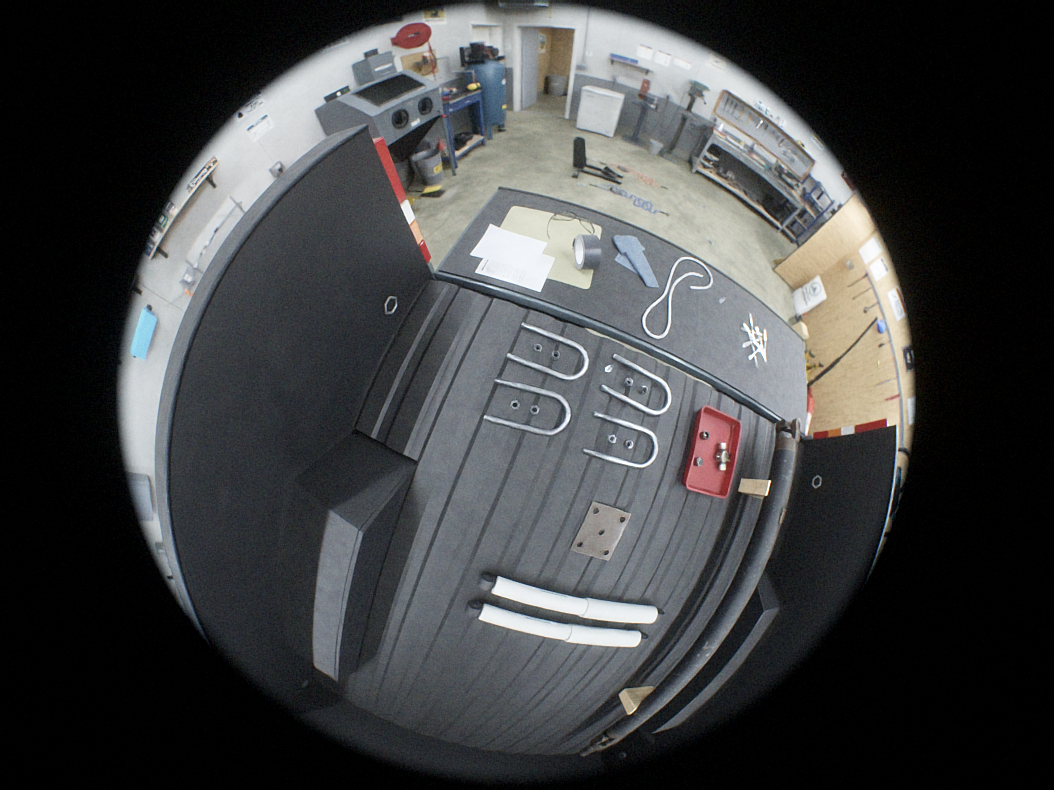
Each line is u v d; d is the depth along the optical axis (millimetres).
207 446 187
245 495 275
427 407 632
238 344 226
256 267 208
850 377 916
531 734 329
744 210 2152
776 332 686
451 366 655
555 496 579
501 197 792
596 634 447
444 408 625
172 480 102
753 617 330
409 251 567
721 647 348
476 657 466
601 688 419
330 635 324
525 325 656
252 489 295
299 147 755
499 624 459
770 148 1049
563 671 453
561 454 606
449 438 609
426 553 550
